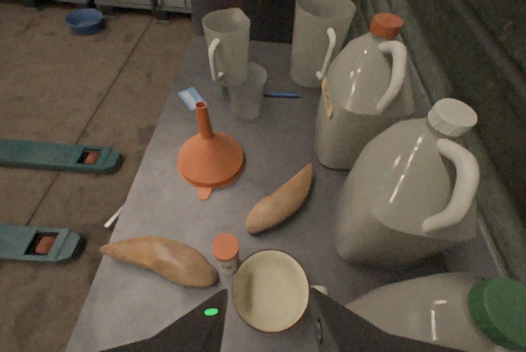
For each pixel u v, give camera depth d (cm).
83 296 117.6
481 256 39.6
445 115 29.3
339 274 44.7
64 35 229.2
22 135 165.5
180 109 64.3
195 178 50.8
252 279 42.7
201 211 49.5
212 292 41.8
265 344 38.4
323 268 45.0
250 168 55.8
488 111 44.7
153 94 194.4
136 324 38.7
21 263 123.6
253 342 38.4
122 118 179.0
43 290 117.9
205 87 69.5
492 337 18.3
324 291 37.1
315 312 10.3
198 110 42.7
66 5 257.8
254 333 39.1
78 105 183.2
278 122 64.0
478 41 45.4
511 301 18.6
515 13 41.4
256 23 93.0
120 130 173.0
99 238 132.5
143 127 175.7
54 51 215.6
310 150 59.6
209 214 49.3
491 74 45.3
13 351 105.1
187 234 46.9
